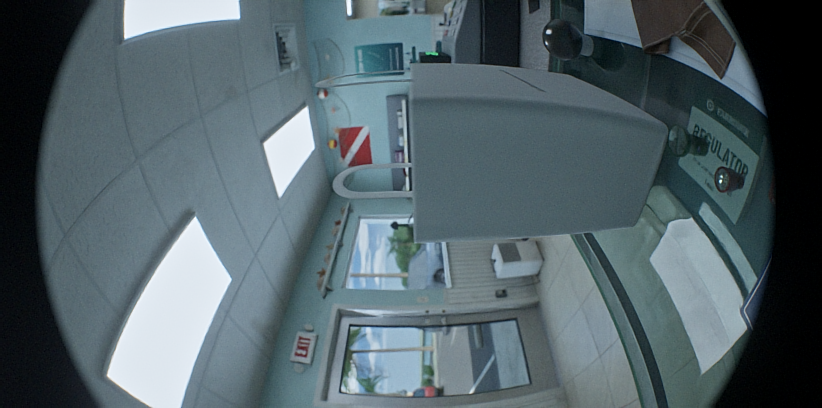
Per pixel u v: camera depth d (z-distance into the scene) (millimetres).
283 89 2472
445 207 244
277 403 1579
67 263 290
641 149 198
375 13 5477
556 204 240
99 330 392
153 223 925
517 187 230
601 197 233
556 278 2059
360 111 3490
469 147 211
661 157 200
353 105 3441
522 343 2089
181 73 1038
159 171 975
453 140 208
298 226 2934
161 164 989
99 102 469
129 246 731
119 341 491
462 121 198
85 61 285
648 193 227
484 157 215
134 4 444
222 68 1440
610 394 966
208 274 1332
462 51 624
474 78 275
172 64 939
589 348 1373
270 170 2251
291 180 2706
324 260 2942
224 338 1390
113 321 509
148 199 893
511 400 1577
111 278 570
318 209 3624
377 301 2538
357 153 3841
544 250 2346
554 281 2091
